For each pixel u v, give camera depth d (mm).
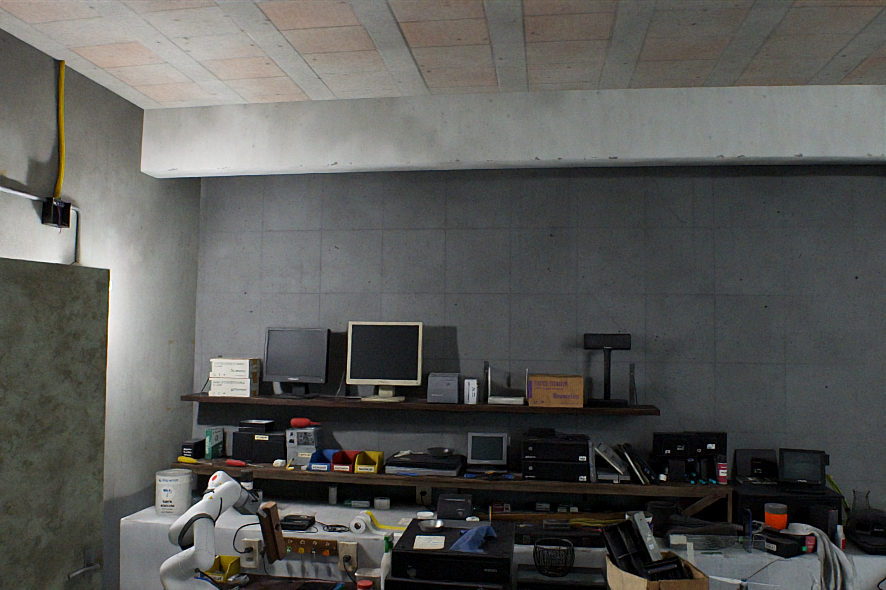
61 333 2227
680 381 3209
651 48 2369
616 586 2330
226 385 3361
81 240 2668
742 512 2826
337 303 3478
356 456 3204
